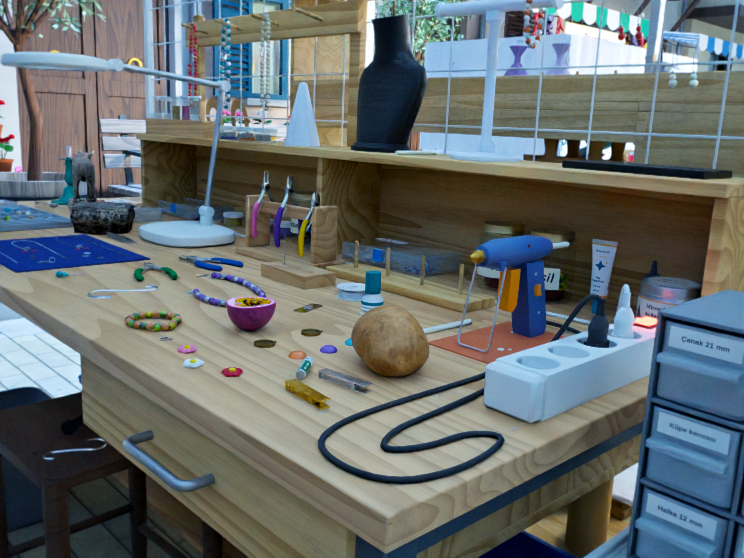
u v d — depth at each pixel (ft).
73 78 17.990
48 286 3.407
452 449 1.871
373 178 4.639
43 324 3.010
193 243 4.528
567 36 12.148
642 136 3.775
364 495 1.621
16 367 9.372
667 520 1.925
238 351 2.580
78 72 18.102
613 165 3.107
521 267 2.794
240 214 5.505
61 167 18.246
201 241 4.552
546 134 4.194
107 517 4.855
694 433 1.843
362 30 4.596
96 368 2.743
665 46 35.624
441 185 4.318
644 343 2.441
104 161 14.429
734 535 1.815
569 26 21.789
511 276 2.743
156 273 3.784
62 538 3.613
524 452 1.875
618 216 3.510
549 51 12.384
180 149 6.245
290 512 1.881
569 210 3.703
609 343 2.437
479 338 2.844
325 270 3.719
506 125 4.391
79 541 5.619
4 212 5.428
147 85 7.139
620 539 2.089
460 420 2.058
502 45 13.066
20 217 5.305
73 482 3.594
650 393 1.918
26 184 11.888
